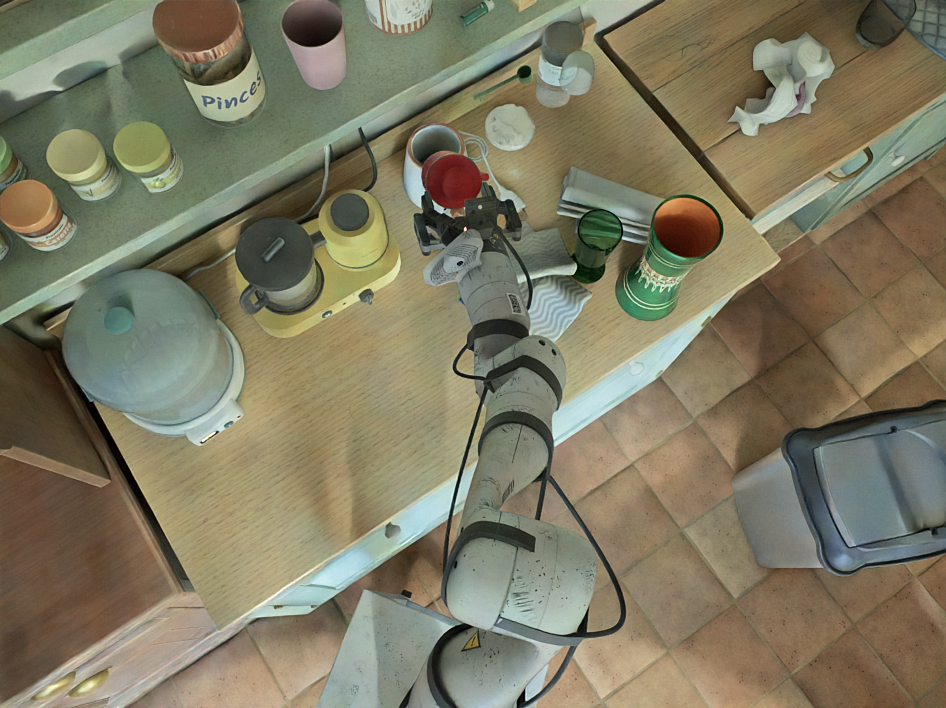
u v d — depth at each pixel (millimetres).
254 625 2044
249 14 985
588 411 1929
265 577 1218
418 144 1349
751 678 2023
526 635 582
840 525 1608
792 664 2034
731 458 2198
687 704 2002
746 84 1535
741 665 2033
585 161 1454
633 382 1979
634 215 1331
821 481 1642
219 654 2023
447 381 1320
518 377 811
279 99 948
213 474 1266
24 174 884
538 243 1391
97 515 1243
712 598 2082
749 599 2083
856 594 2091
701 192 1438
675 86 1531
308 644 2033
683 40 1565
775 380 2271
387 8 936
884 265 2389
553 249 1391
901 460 1671
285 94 950
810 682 2023
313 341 1338
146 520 1254
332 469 1271
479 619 579
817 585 2096
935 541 1603
